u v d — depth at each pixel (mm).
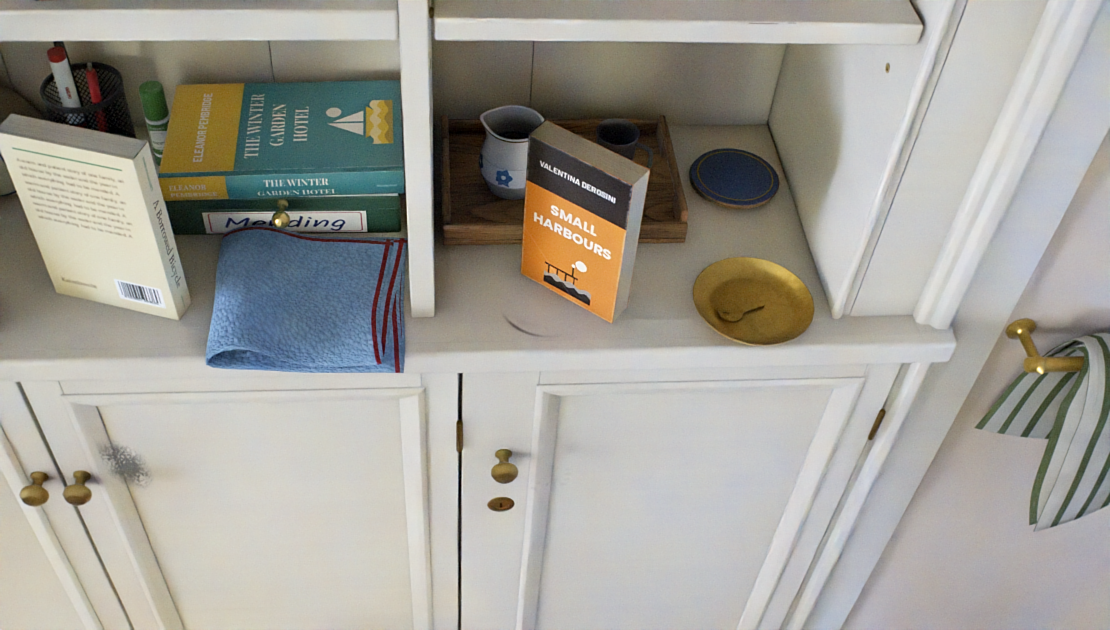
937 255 1053
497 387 1114
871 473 1288
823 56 1115
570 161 979
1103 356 1098
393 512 1282
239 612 1429
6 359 1008
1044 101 898
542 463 1216
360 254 1110
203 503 1241
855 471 1294
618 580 1440
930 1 868
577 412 1168
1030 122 915
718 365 1085
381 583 1400
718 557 1416
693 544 1387
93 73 1090
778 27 862
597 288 1062
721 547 1398
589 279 1061
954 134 943
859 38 874
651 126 1267
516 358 1054
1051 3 846
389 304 1070
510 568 1381
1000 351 1178
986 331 1131
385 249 1118
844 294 1077
